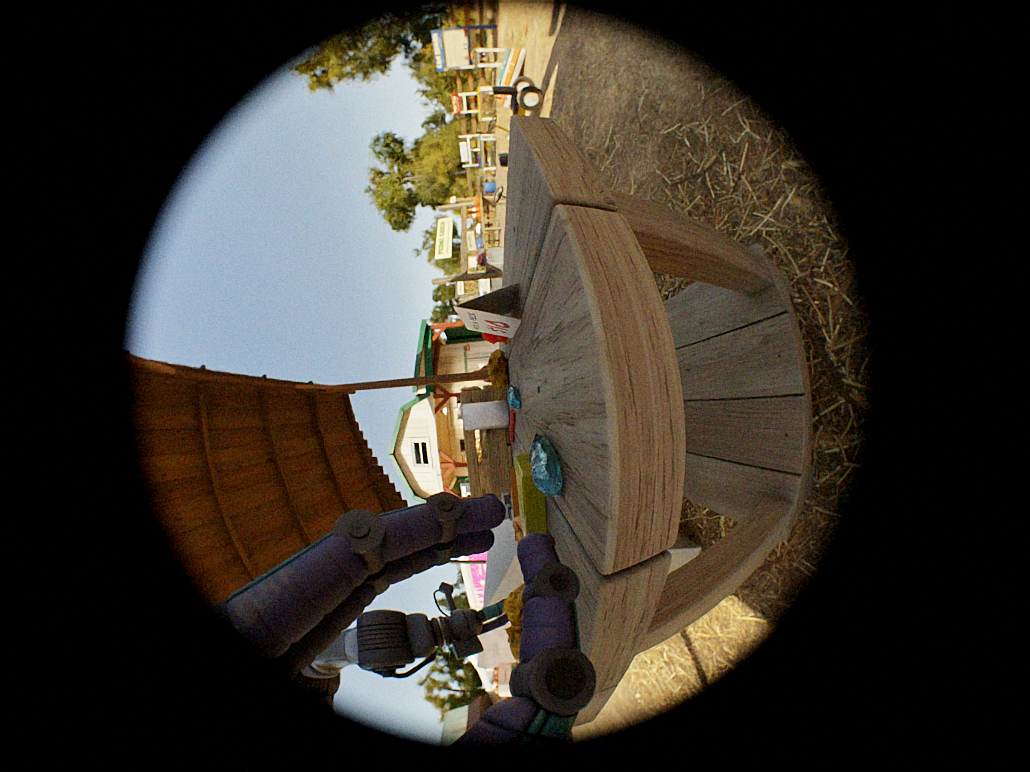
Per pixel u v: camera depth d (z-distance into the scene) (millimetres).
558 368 84
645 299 52
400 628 89
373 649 57
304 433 1763
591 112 509
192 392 508
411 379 2191
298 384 1692
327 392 2216
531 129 71
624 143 461
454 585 15910
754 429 189
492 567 481
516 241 146
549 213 68
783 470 113
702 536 359
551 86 639
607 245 55
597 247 55
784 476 108
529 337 143
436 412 3834
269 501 953
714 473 270
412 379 2191
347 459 2321
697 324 327
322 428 2003
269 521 845
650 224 120
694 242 121
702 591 75
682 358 388
